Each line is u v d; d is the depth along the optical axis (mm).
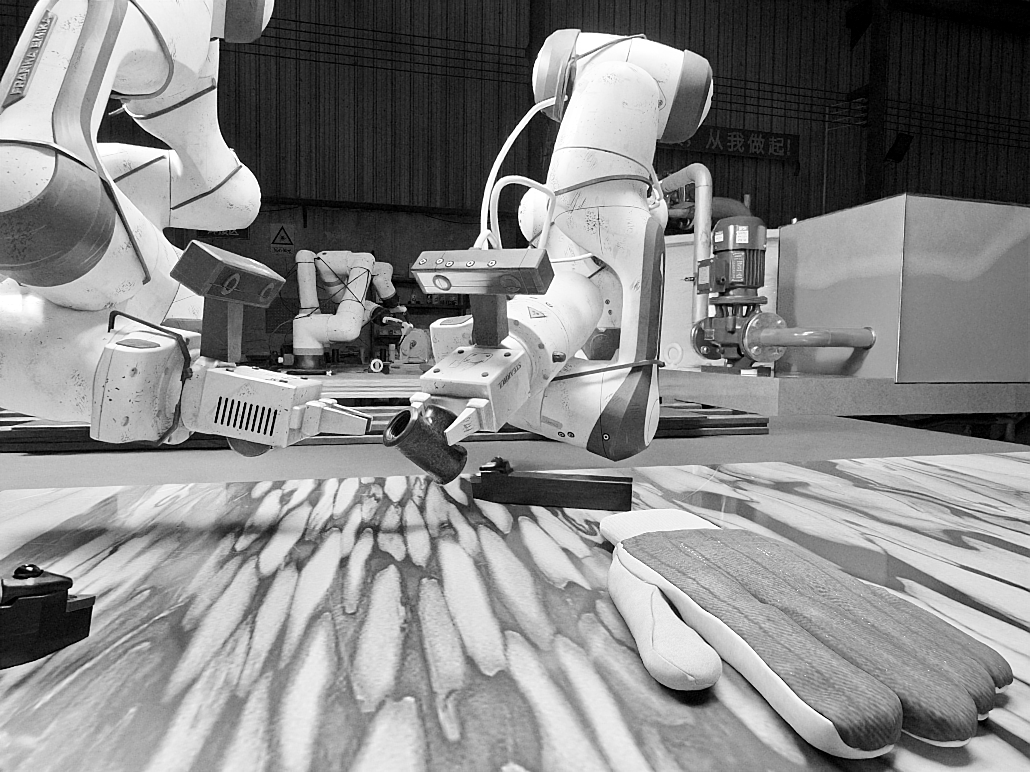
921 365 1871
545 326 587
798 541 464
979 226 1894
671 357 2739
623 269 657
